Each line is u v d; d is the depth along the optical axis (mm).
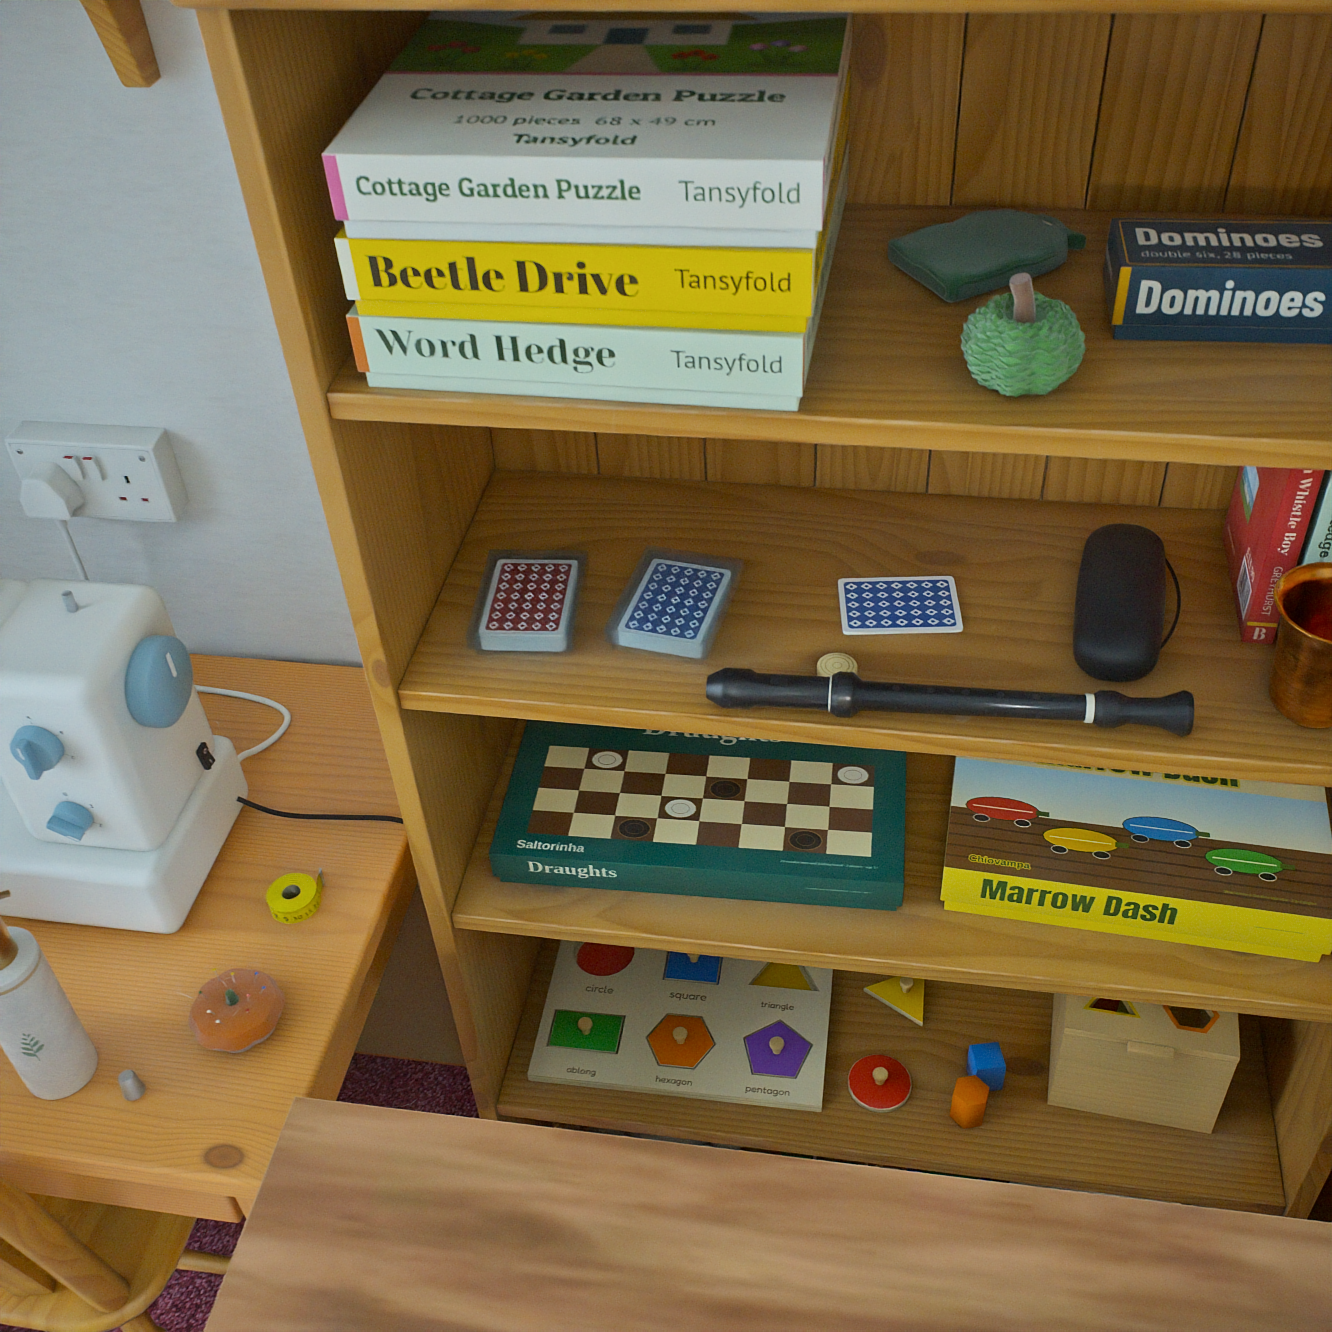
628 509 1209
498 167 778
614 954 1556
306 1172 952
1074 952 1173
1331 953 1159
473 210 797
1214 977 1148
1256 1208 1327
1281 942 1141
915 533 1165
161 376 1299
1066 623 1076
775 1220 911
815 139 769
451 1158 954
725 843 1222
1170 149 986
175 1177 1074
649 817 1248
